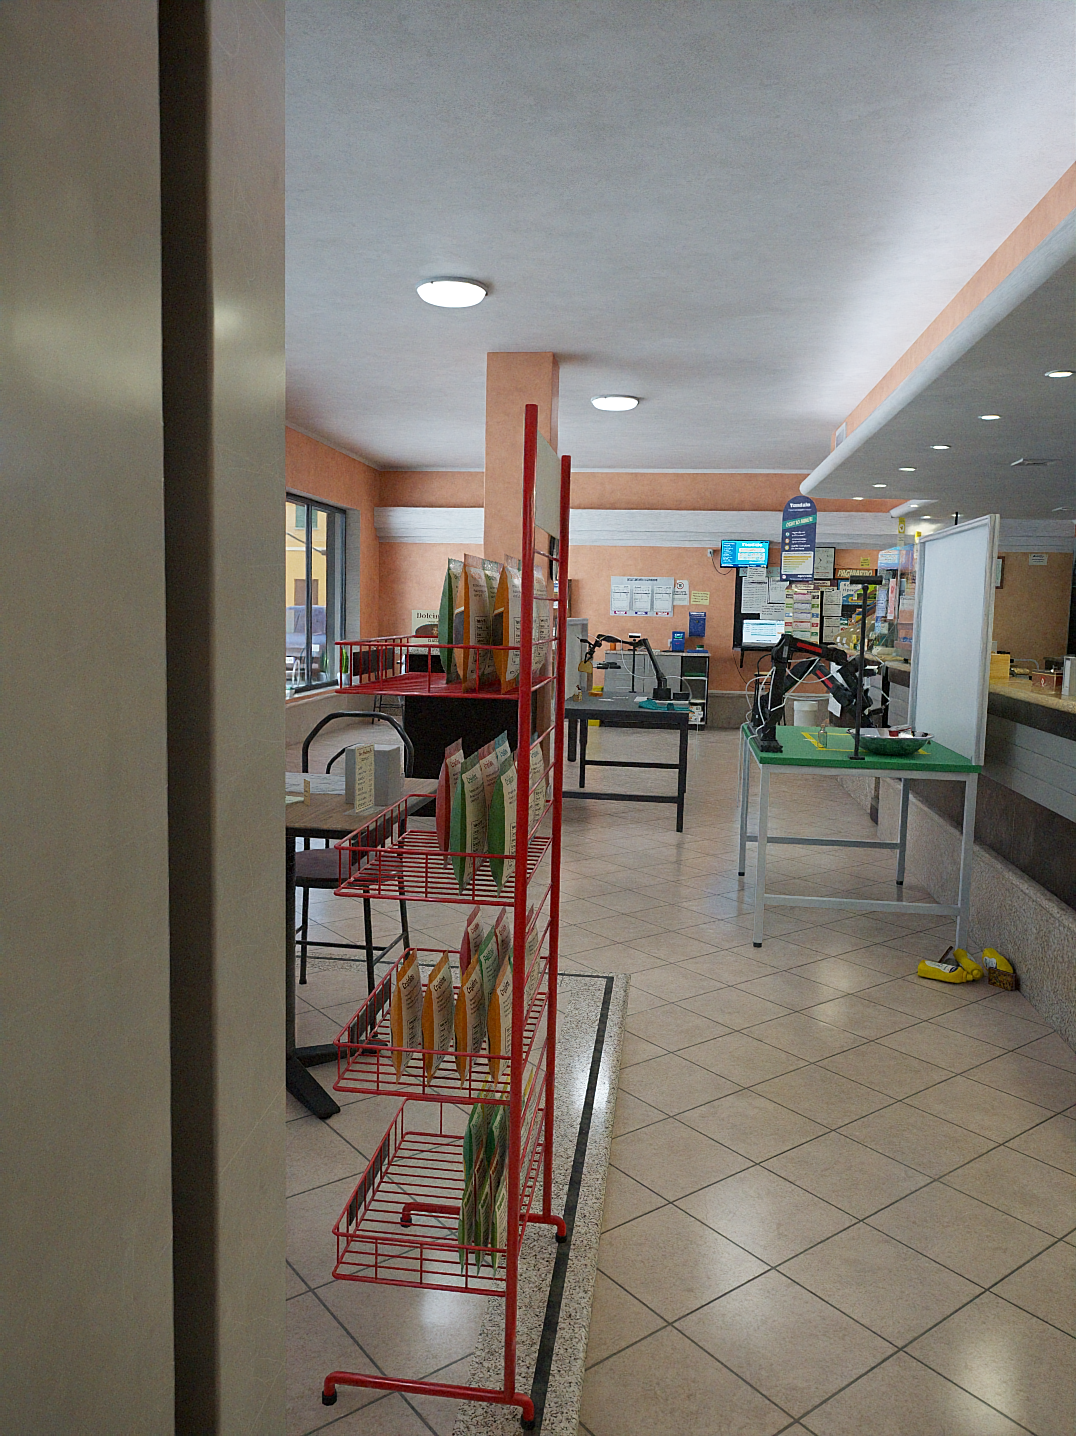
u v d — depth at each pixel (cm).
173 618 24.1
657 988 388.3
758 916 437.4
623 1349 198.1
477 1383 169.1
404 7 300.6
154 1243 22.3
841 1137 280.5
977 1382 191.6
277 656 27.9
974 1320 208.5
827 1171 263.2
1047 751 378.3
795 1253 229.0
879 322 610.8
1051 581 1214.5
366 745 249.9
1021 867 405.6
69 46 17.7
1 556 16.4
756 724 513.0
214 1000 24.9
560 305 591.5
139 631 20.7
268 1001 28.2
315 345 696.0
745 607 1261.3
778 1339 201.7
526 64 330.6
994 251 488.7
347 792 260.7
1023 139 374.2
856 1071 321.4
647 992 384.2
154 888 21.7
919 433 649.6
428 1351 176.1
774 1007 372.2
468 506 1294.6
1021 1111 297.7
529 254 507.6
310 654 1129.7
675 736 1178.3
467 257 514.1
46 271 17.3
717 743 1123.8
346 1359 173.8
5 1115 17.0
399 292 574.0
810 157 392.9
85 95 18.2
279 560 27.8
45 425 17.4
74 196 18.0
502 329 645.3
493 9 300.6
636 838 644.1
